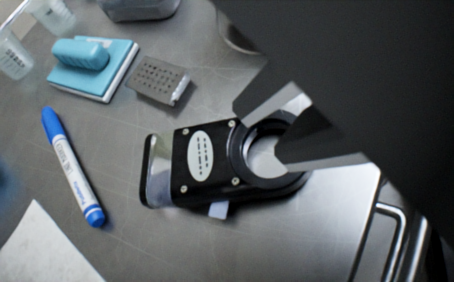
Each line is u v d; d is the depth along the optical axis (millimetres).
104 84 262
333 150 57
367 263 647
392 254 201
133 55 288
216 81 227
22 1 468
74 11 417
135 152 213
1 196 235
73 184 201
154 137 197
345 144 52
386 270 195
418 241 123
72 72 296
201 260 142
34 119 292
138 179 196
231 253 139
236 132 172
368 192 129
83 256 169
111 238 172
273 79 62
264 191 141
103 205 192
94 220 175
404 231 209
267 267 126
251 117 84
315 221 132
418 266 115
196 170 162
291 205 143
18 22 465
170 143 206
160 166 178
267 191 141
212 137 172
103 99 259
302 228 132
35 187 228
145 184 169
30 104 313
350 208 128
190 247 150
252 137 173
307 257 121
